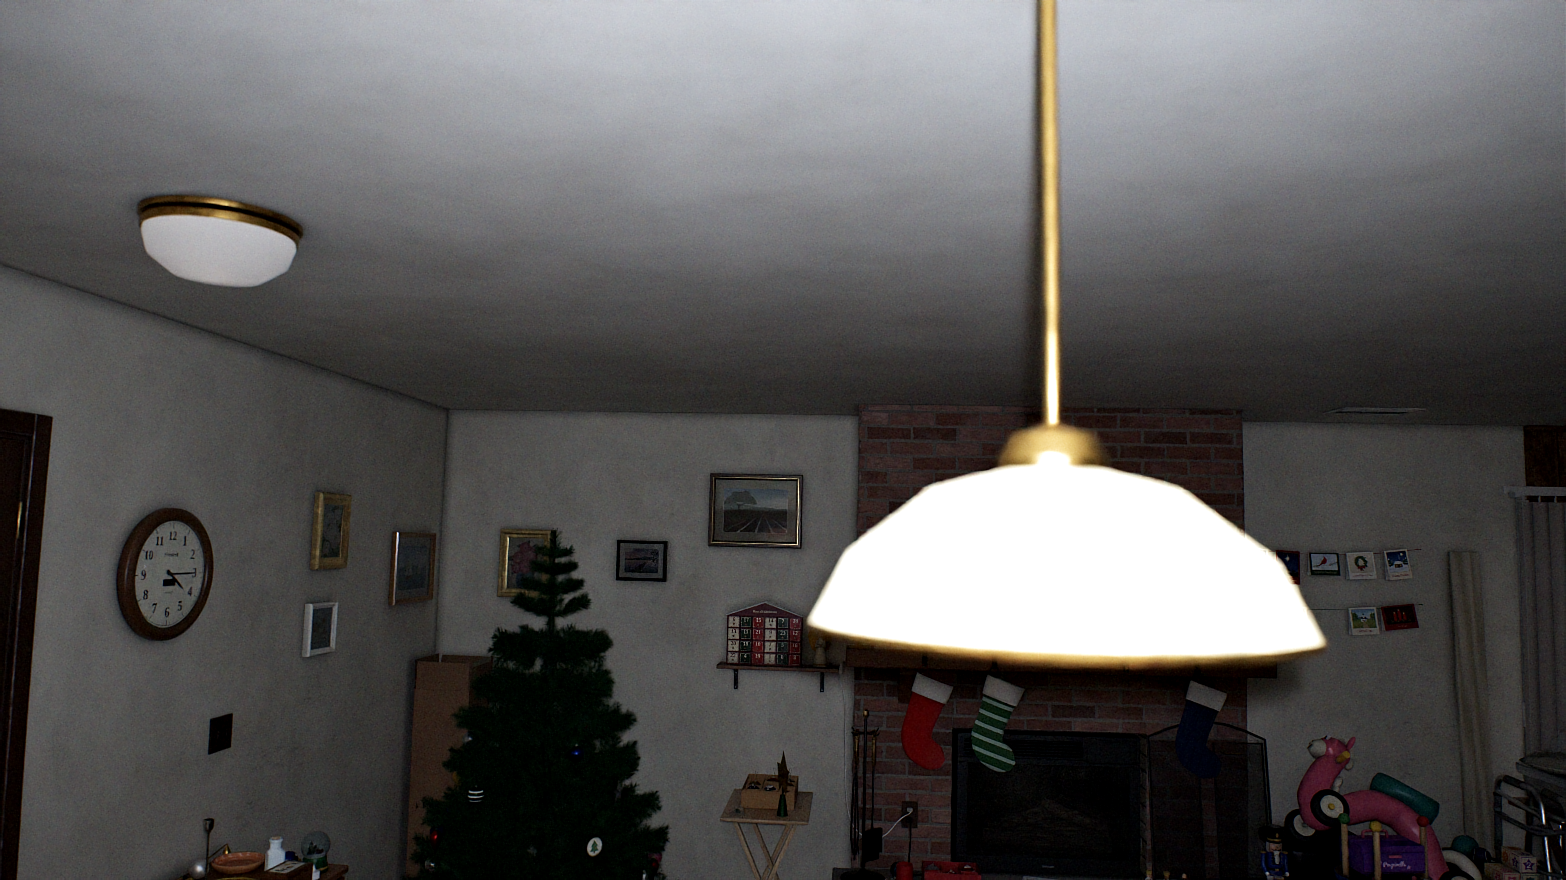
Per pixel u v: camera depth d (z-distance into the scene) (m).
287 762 3.650
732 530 4.909
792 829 4.126
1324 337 2.840
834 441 4.926
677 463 4.975
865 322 2.812
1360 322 2.638
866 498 4.471
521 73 1.325
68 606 2.594
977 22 1.165
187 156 1.641
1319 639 0.705
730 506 4.921
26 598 2.439
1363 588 4.660
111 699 2.753
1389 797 4.155
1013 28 1.176
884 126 1.471
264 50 1.267
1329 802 4.057
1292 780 4.597
